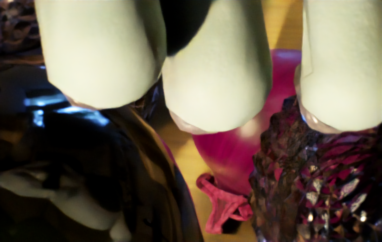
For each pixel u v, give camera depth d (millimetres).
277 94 282
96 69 70
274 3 423
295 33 404
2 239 87
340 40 81
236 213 334
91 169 97
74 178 95
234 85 80
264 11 420
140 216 97
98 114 106
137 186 100
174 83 83
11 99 99
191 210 109
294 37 402
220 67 80
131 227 95
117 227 94
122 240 94
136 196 98
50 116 101
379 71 80
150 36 72
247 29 82
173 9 83
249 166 285
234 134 284
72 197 93
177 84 82
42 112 101
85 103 76
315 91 83
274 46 400
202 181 332
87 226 92
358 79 80
